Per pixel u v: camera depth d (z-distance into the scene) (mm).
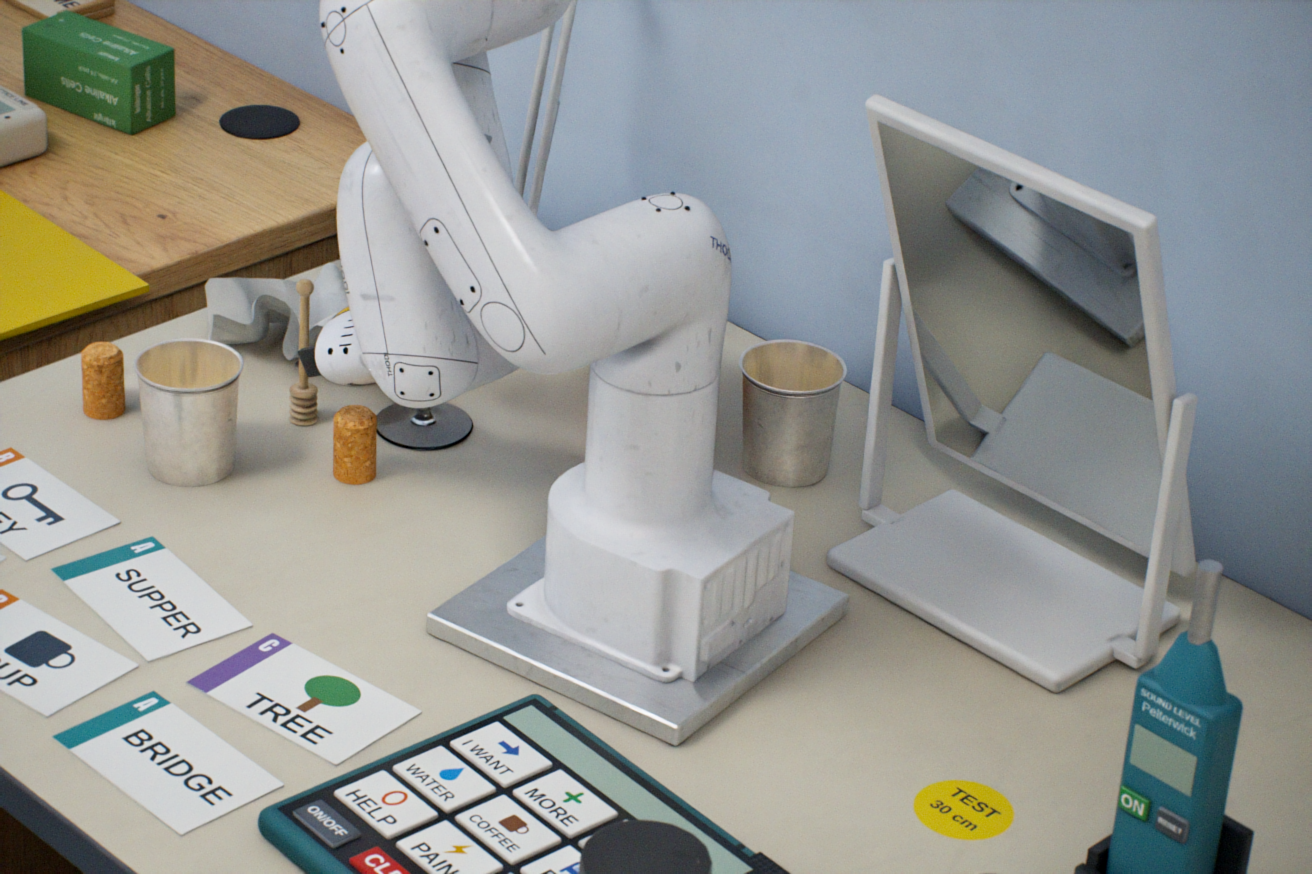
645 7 2412
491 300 1834
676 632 1962
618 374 1925
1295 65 1992
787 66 2321
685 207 1899
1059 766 1939
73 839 1841
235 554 2100
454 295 1868
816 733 1956
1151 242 1848
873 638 2051
